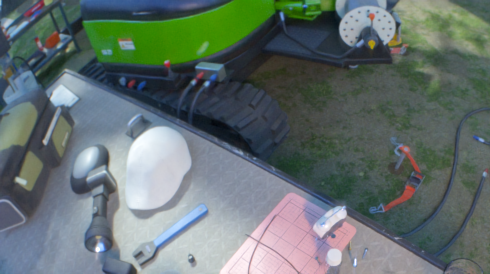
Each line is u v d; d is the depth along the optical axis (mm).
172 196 1096
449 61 2871
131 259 1011
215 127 2184
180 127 1223
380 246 1024
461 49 2965
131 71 1971
